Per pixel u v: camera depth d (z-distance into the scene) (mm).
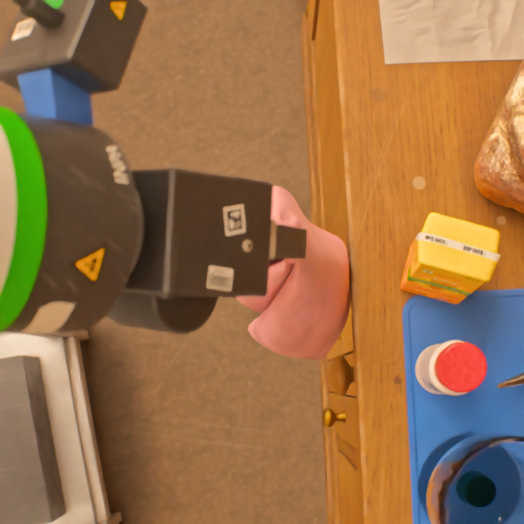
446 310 759
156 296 440
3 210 341
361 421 751
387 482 743
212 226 434
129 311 456
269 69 1708
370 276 766
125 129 1695
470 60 789
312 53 1521
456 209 772
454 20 794
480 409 748
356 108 784
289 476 1612
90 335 1646
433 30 792
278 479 1611
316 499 1606
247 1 1726
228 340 1644
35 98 411
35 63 400
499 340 756
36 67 401
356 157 779
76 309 391
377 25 794
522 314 758
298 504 1605
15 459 1371
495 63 789
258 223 458
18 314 372
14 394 1384
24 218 349
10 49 422
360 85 787
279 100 1700
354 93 786
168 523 1602
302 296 615
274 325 695
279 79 1705
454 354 658
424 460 743
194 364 1638
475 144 780
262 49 1713
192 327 459
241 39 1716
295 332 699
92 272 382
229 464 1615
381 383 754
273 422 1624
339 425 1287
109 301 400
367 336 759
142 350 1642
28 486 1366
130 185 396
